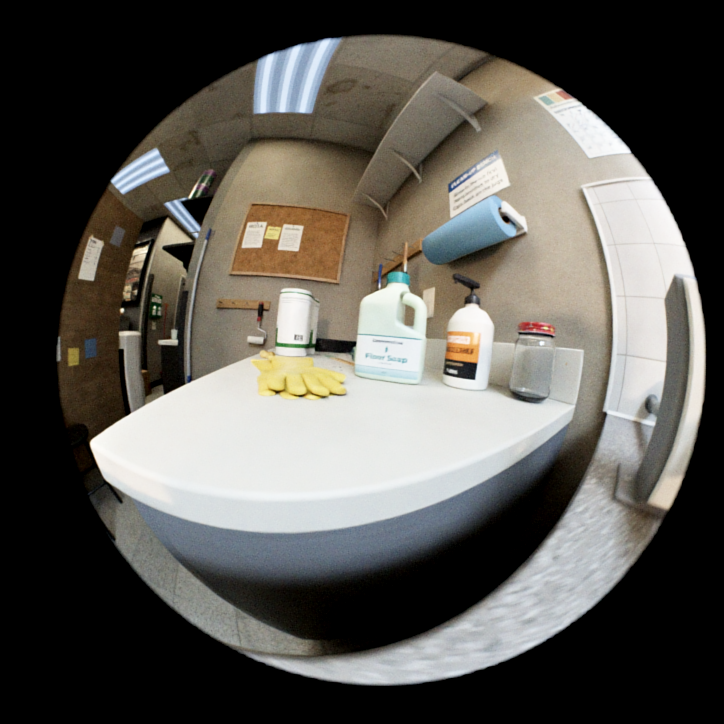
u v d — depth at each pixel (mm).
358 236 1288
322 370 310
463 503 122
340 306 1313
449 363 350
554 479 240
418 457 112
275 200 998
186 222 1626
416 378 334
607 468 59
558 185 191
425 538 112
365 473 92
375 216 1311
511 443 130
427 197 696
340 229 1216
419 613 223
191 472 54
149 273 1287
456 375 334
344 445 119
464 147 421
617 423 123
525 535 245
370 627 153
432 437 141
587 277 205
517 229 329
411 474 94
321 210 1133
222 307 980
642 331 105
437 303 659
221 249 916
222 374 247
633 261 96
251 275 1038
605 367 184
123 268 444
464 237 384
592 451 182
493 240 347
